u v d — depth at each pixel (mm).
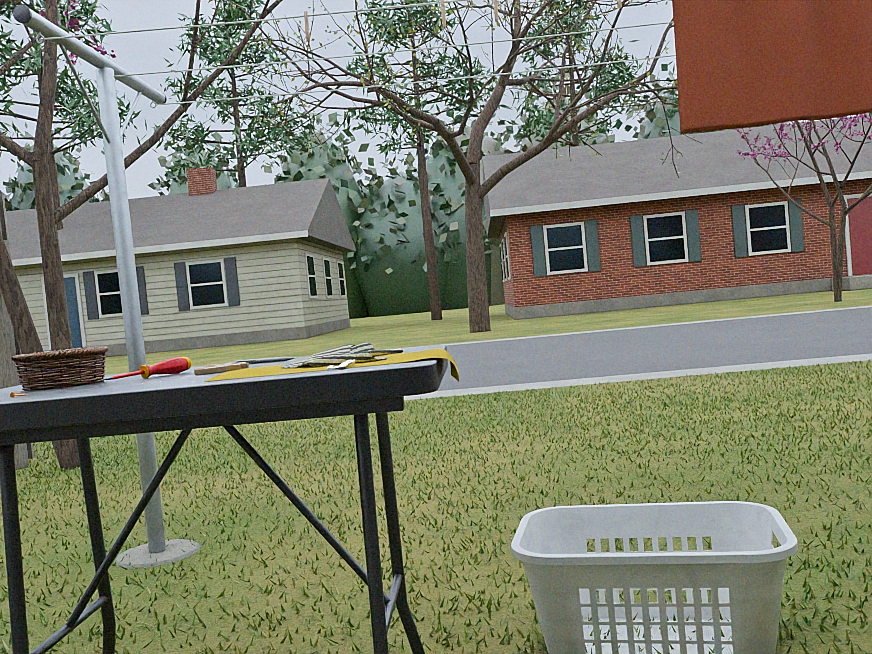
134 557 2862
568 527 2020
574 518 2019
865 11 2261
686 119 2316
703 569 1619
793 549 1602
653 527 1972
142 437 2872
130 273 2854
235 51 5440
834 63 2291
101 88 2821
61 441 4906
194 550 2894
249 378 1304
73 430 1338
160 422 1329
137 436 2878
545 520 2015
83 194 5027
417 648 1685
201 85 5386
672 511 1964
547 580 1702
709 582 1622
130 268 2855
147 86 3161
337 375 1249
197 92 5373
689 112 2312
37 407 1280
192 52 5154
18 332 4886
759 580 1603
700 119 2307
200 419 1325
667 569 1635
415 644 1683
